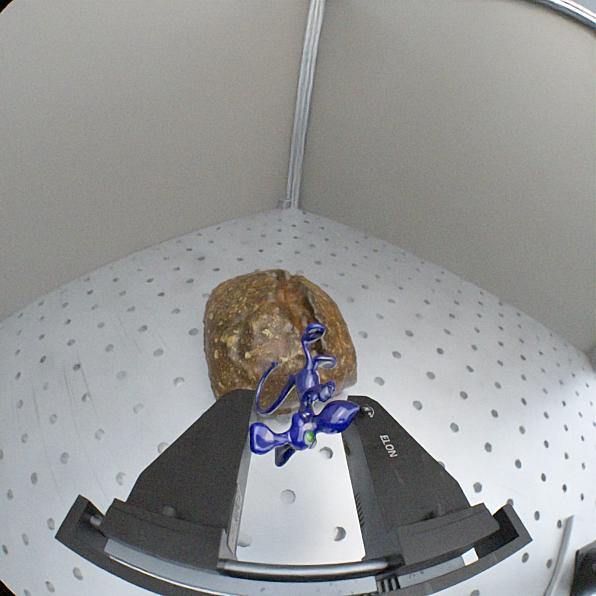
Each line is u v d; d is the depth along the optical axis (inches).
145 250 15.98
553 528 3.14
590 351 11.48
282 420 8.32
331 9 12.58
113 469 5.01
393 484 2.53
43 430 4.74
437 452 7.11
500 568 2.80
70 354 7.85
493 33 6.99
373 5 10.57
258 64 14.42
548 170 10.25
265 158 21.25
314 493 5.92
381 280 16.31
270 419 7.85
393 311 13.68
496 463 6.43
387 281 16.32
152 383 8.04
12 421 4.11
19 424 4.24
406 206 19.41
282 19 12.38
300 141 21.98
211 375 7.08
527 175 11.62
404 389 9.43
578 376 10.01
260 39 12.77
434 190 17.17
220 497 2.16
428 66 12.01
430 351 11.37
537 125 9.23
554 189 10.51
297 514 5.32
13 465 2.84
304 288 8.69
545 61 5.69
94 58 5.67
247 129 17.88
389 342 11.62
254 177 21.51
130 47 6.90
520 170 11.84
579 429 6.73
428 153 16.02
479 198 15.02
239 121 16.82
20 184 6.26
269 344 6.97
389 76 14.34
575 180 8.93
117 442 5.80
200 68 11.48
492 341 12.44
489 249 16.11
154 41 7.72
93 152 9.55
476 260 17.23
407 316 13.46
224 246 17.55
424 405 8.81
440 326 13.07
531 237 13.28
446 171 15.80
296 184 25.39
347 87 16.98
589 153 7.09
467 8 6.63
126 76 8.16
